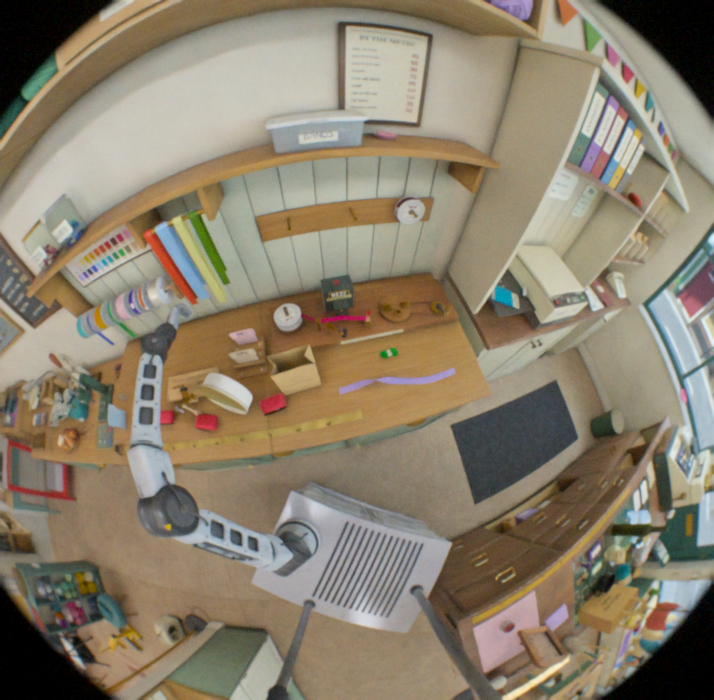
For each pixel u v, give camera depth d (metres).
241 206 0.572
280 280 0.889
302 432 0.724
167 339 0.532
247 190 0.544
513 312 0.888
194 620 0.722
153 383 0.429
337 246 0.816
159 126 0.270
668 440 0.501
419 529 0.920
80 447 0.653
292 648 0.310
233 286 0.838
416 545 0.758
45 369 0.677
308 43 0.217
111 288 0.587
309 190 0.595
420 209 0.691
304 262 0.843
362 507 1.120
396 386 0.803
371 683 0.552
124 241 0.475
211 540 0.344
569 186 0.630
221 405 0.718
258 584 0.641
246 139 0.410
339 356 0.851
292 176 0.540
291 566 0.532
